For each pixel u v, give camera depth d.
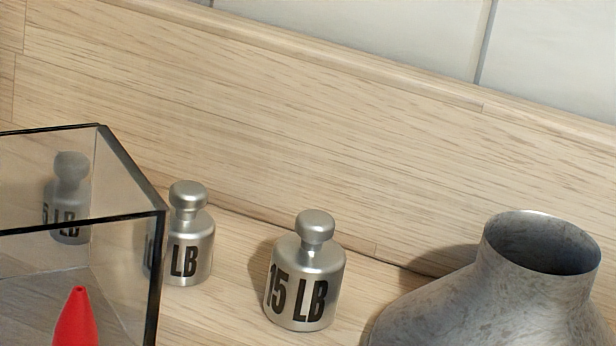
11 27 0.658
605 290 0.600
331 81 0.606
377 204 0.625
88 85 0.656
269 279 0.575
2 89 0.677
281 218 0.647
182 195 0.576
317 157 0.626
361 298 0.606
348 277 0.621
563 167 0.582
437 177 0.607
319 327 0.576
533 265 0.570
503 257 0.512
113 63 0.645
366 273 0.627
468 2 0.590
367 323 0.589
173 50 0.630
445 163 0.603
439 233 0.619
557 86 0.591
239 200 0.652
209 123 0.640
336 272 0.565
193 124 0.643
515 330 0.515
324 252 0.569
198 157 0.650
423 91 0.592
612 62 0.577
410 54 0.611
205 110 0.637
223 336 0.562
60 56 0.655
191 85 0.634
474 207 0.607
